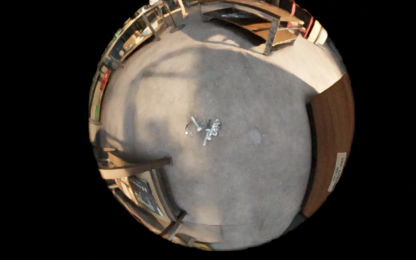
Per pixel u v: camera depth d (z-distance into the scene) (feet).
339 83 0.518
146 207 0.956
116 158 1.385
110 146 2.277
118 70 3.742
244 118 1.950
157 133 2.077
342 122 0.560
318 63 2.067
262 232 1.020
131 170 0.758
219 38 2.573
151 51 3.024
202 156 1.871
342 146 0.470
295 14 1.860
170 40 2.967
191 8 4.603
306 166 1.508
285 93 1.966
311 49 2.261
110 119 2.618
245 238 0.993
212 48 2.470
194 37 2.749
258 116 1.929
